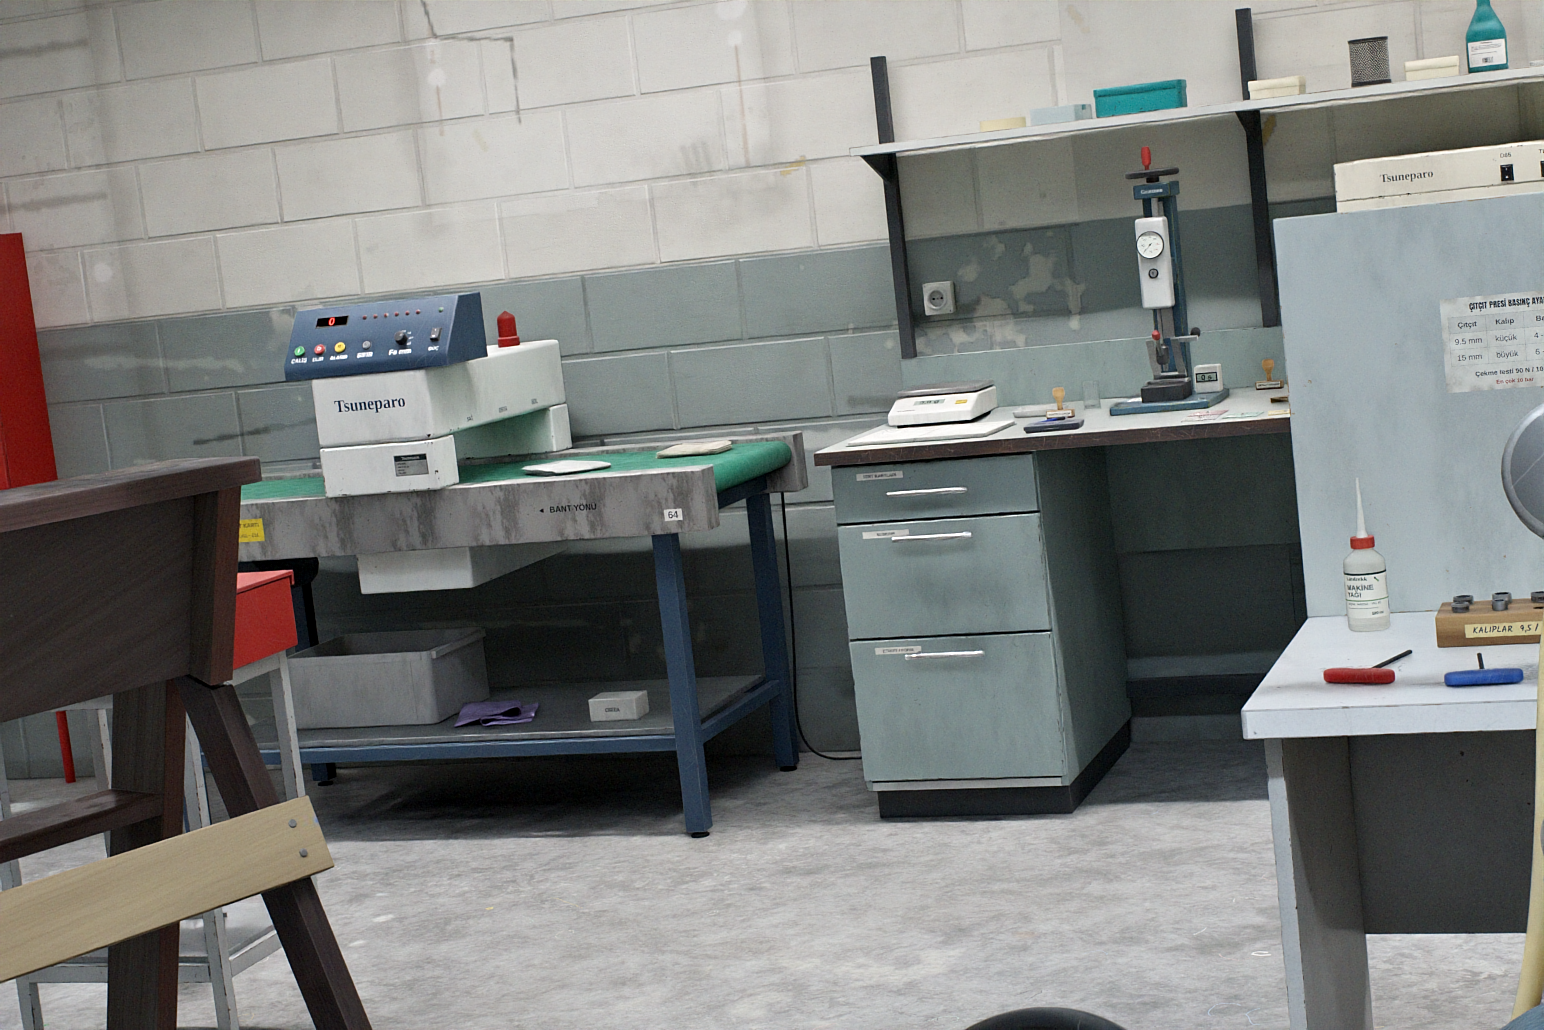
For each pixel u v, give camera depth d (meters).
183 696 2.357
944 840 5.239
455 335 5.502
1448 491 2.899
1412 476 2.910
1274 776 2.557
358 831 5.913
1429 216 2.861
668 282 6.146
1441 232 2.859
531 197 6.234
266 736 5.939
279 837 2.298
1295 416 2.943
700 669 6.272
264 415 6.569
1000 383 5.865
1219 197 5.679
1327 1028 2.705
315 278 6.461
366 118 6.346
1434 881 2.975
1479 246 2.848
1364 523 2.936
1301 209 5.627
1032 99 5.787
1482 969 4.071
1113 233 5.770
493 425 6.129
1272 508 5.691
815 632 6.157
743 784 5.949
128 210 6.611
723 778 6.034
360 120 6.353
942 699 5.333
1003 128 5.611
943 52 5.839
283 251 6.480
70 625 2.219
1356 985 2.925
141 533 2.246
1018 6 5.766
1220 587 5.811
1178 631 5.858
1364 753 2.980
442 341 5.479
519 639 6.424
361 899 5.295
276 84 6.414
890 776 5.398
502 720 5.769
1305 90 5.498
